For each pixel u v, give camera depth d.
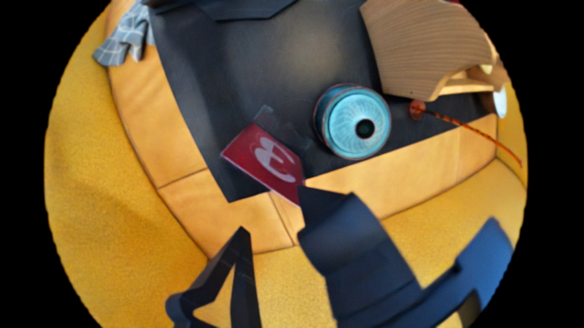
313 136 0.298
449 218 0.552
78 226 0.257
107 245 0.357
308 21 0.218
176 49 0.230
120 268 0.370
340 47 0.235
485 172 0.593
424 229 0.584
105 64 0.412
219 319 0.540
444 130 0.283
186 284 0.641
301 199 0.087
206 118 0.285
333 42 0.232
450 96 0.251
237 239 0.113
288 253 0.782
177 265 0.646
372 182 0.682
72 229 0.224
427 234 0.557
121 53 0.405
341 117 0.216
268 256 0.805
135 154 0.620
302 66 0.251
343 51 0.238
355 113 0.210
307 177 0.331
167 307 0.059
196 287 0.072
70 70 0.167
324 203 0.066
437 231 0.540
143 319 0.335
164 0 0.158
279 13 0.213
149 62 0.476
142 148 0.623
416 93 0.174
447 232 0.507
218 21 0.213
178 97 0.268
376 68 0.246
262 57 0.245
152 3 0.149
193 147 0.626
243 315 0.081
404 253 0.544
